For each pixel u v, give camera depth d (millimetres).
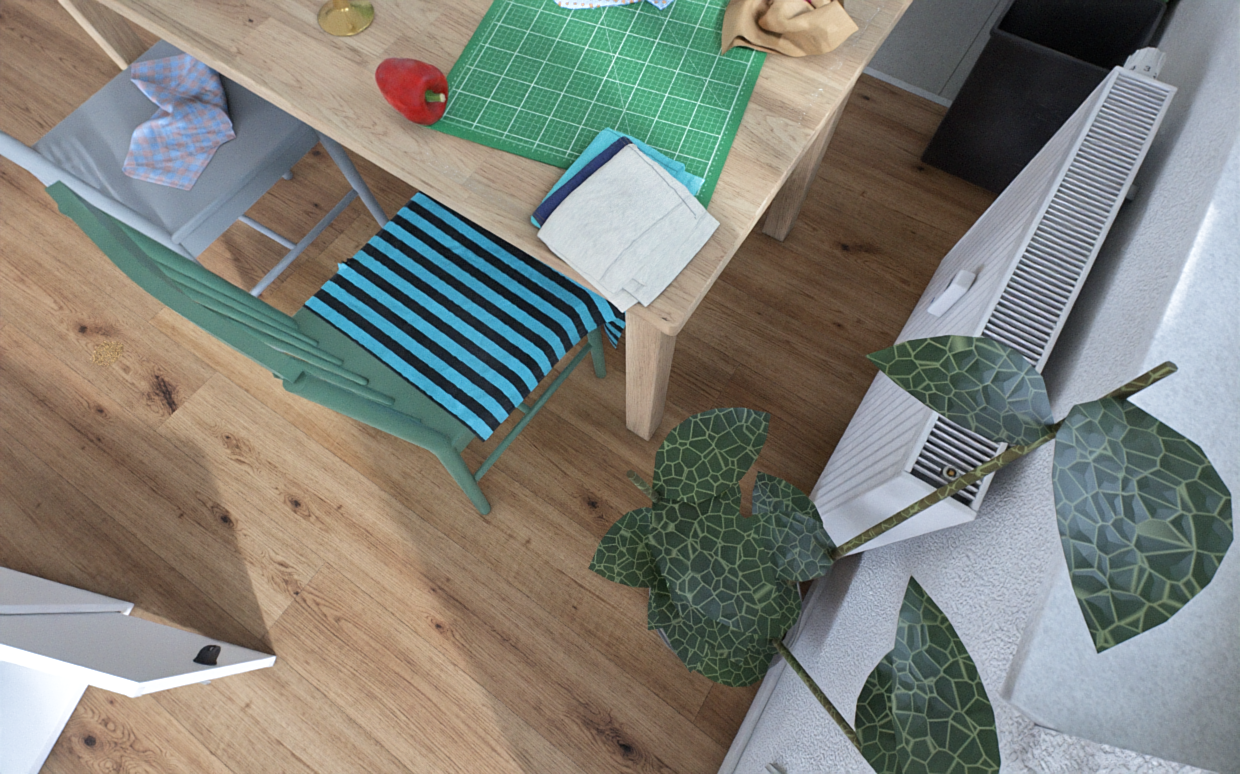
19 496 1457
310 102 922
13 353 1598
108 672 914
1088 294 902
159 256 822
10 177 1814
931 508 759
